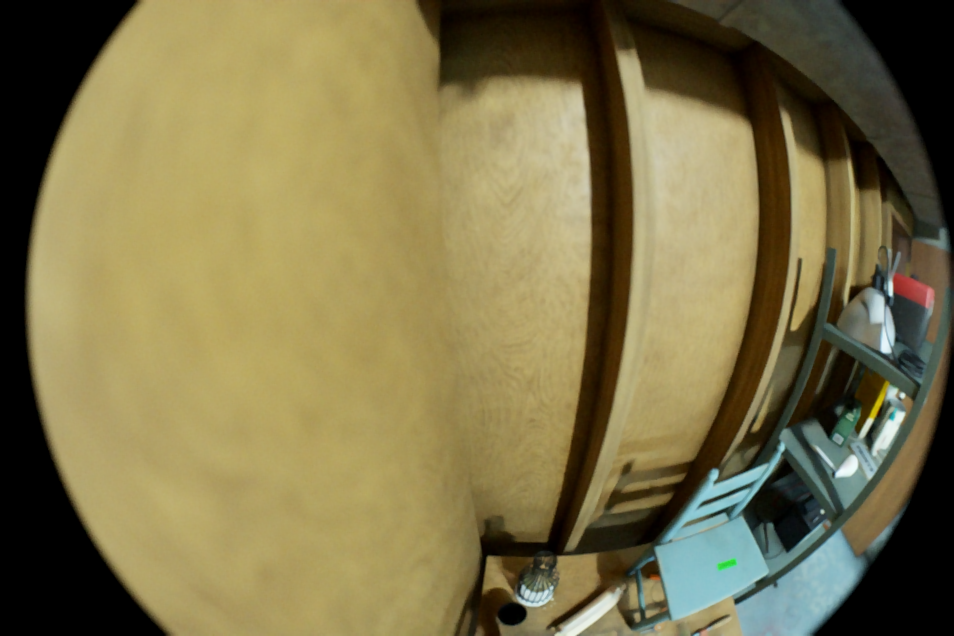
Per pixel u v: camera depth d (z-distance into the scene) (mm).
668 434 567
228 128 56
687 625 185
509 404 579
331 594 77
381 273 204
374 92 160
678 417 549
